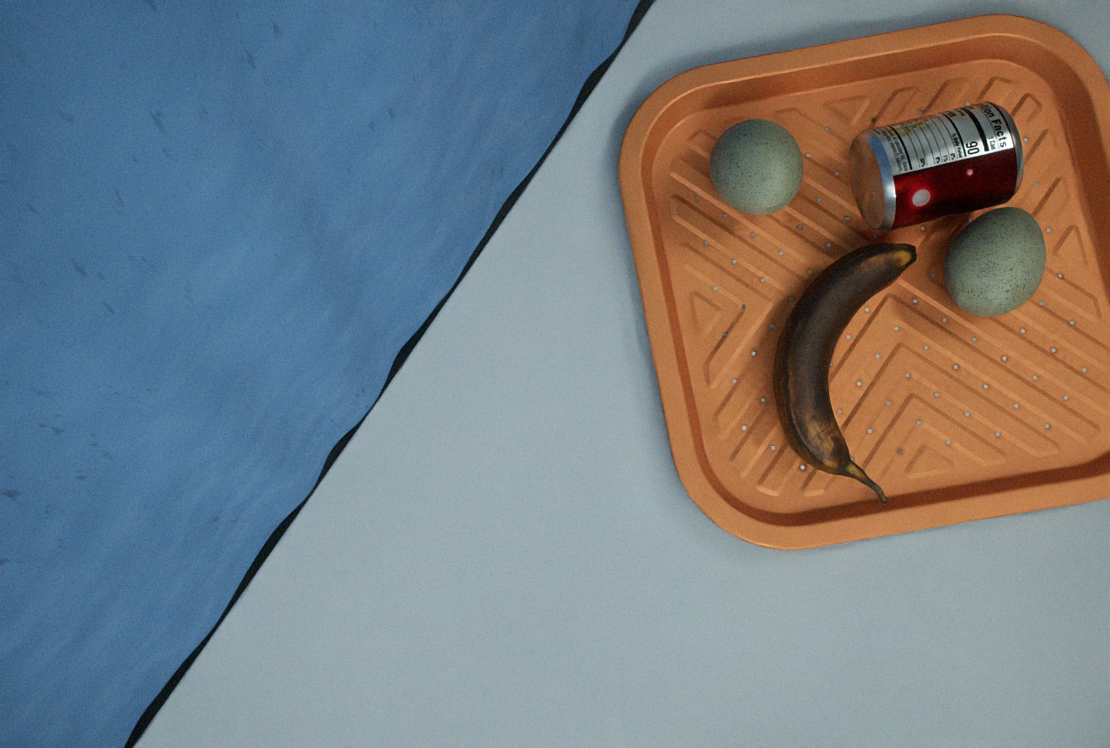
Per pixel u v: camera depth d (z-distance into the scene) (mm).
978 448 876
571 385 884
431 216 734
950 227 902
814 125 915
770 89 912
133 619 681
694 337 889
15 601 521
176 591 726
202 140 422
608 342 889
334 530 867
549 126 878
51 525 509
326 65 488
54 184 366
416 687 850
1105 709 850
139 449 548
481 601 859
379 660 853
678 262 898
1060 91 916
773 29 929
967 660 854
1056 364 886
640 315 893
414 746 843
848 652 855
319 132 522
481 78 679
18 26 311
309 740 844
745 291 894
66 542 532
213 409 592
